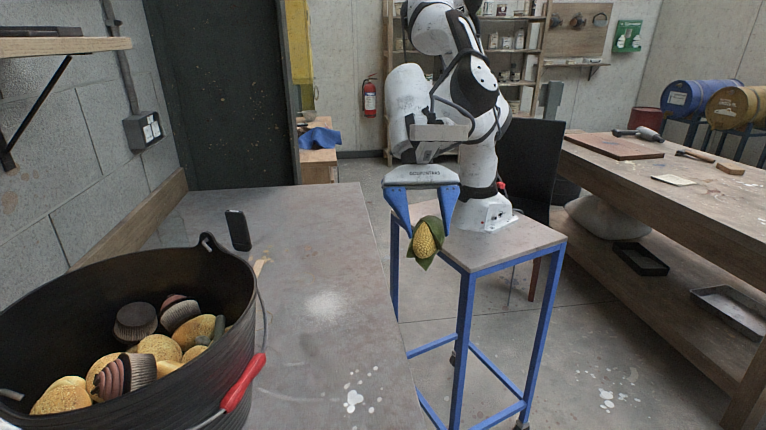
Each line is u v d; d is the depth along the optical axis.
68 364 0.591
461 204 1.202
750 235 1.381
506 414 1.403
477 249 1.098
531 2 4.513
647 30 4.903
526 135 2.391
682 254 2.360
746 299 1.906
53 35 0.603
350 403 0.644
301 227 1.237
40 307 0.562
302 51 3.354
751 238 1.374
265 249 1.111
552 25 4.628
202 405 0.477
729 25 4.019
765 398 1.430
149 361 0.506
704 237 1.600
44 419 0.377
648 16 4.833
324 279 0.973
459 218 1.215
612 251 2.397
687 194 1.735
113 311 0.649
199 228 1.235
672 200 1.679
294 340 0.779
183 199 1.456
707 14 4.237
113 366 0.484
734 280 2.110
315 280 0.969
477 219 1.185
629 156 2.193
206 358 0.449
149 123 1.176
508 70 4.722
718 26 4.129
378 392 0.664
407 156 0.696
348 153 4.980
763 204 1.629
